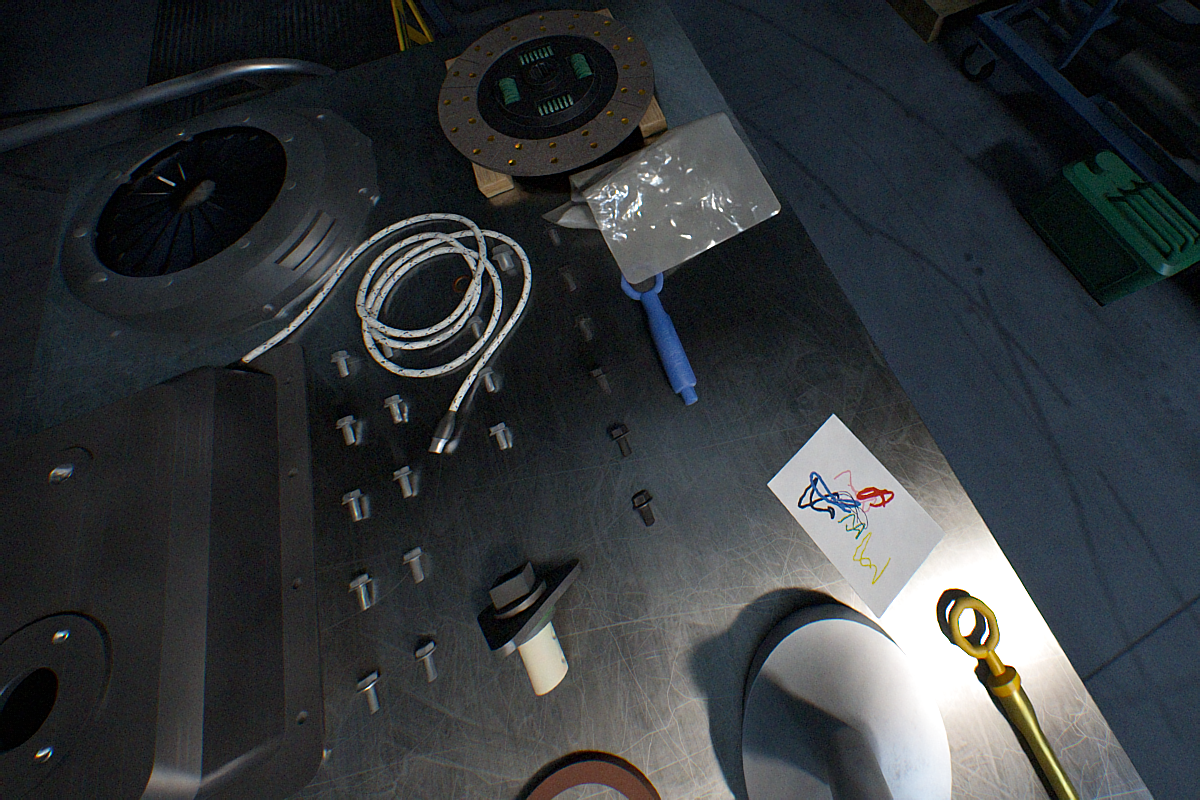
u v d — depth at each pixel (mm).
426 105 558
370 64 591
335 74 585
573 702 316
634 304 441
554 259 464
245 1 983
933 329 1274
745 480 373
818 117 1612
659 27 609
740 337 424
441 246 473
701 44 1784
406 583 348
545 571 349
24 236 1475
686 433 389
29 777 252
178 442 331
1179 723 915
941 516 359
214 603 303
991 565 344
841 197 1467
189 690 277
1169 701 930
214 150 487
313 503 373
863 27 1804
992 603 334
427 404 405
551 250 468
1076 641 974
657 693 317
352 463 385
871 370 409
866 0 1873
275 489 372
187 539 309
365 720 314
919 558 347
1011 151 1530
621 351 421
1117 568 1028
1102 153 1203
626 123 502
